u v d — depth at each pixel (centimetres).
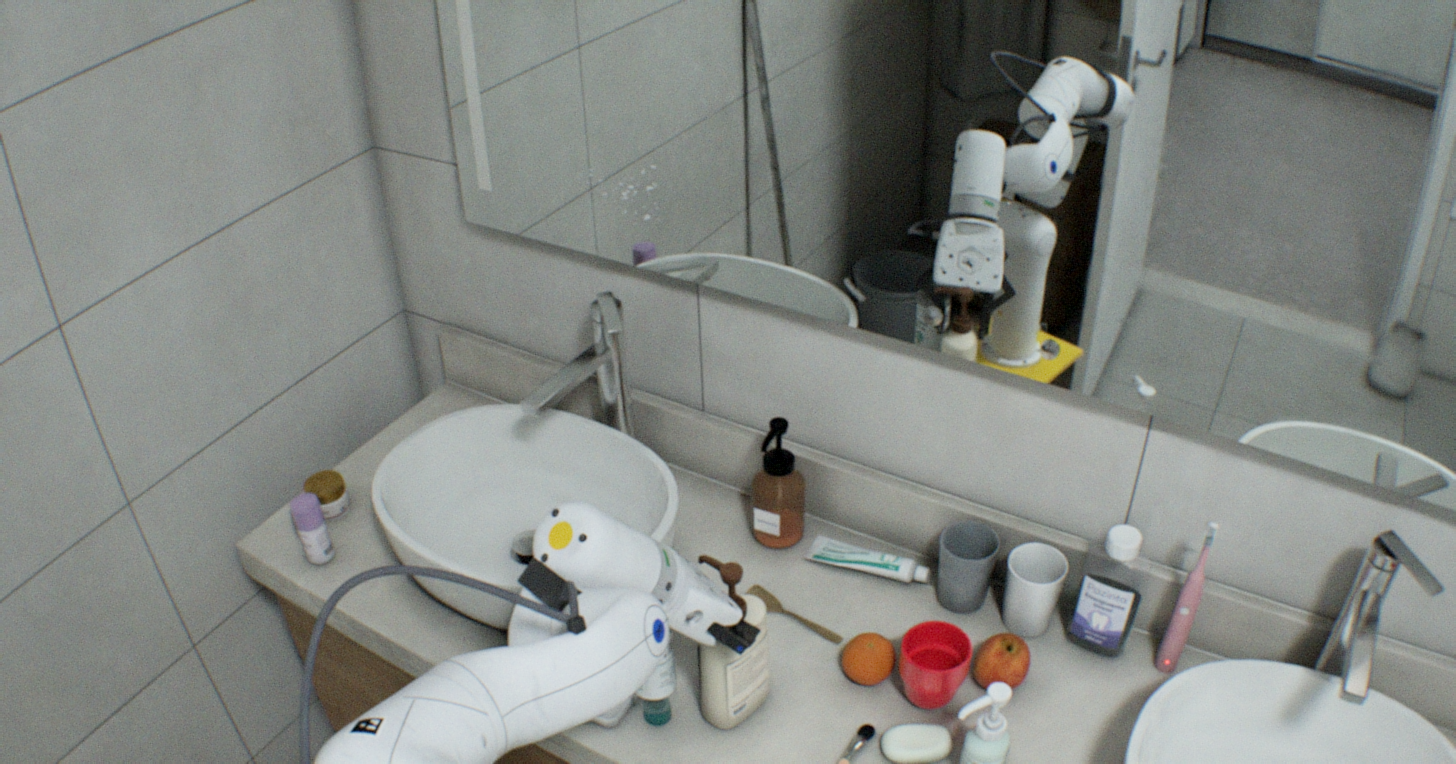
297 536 152.9
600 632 84.5
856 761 119.7
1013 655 123.4
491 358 174.6
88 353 131.7
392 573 81.6
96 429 135.7
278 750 183.3
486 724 76.7
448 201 164.5
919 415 137.9
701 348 152.1
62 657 137.6
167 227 137.9
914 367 134.6
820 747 121.6
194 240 142.6
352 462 166.8
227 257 148.7
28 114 113.7
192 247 142.7
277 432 166.5
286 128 151.2
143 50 125.7
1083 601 127.3
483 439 157.0
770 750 121.6
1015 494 136.0
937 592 140.2
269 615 174.4
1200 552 124.9
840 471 147.0
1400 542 100.7
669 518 135.4
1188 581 119.3
